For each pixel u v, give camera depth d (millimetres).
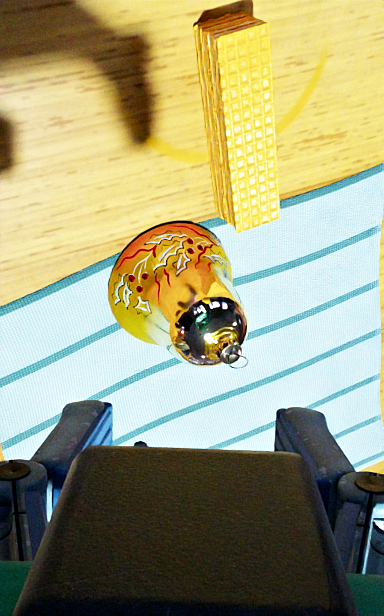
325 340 465
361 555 137
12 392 382
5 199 329
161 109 340
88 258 362
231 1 329
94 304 376
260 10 337
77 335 382
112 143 338
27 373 380
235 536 76
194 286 342
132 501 82
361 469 553
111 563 71
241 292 415
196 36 327
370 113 392
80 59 313
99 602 66
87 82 319
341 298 452
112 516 79
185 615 65
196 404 445
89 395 406
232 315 338
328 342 467
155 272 355
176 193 365
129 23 314
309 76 365
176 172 359
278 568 71
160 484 86
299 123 376
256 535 76
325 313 453
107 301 379
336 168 401
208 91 336
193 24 327
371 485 160
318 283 437
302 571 71
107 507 81
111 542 74
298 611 66
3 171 323
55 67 310
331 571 71
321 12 351
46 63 308
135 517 79
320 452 175
